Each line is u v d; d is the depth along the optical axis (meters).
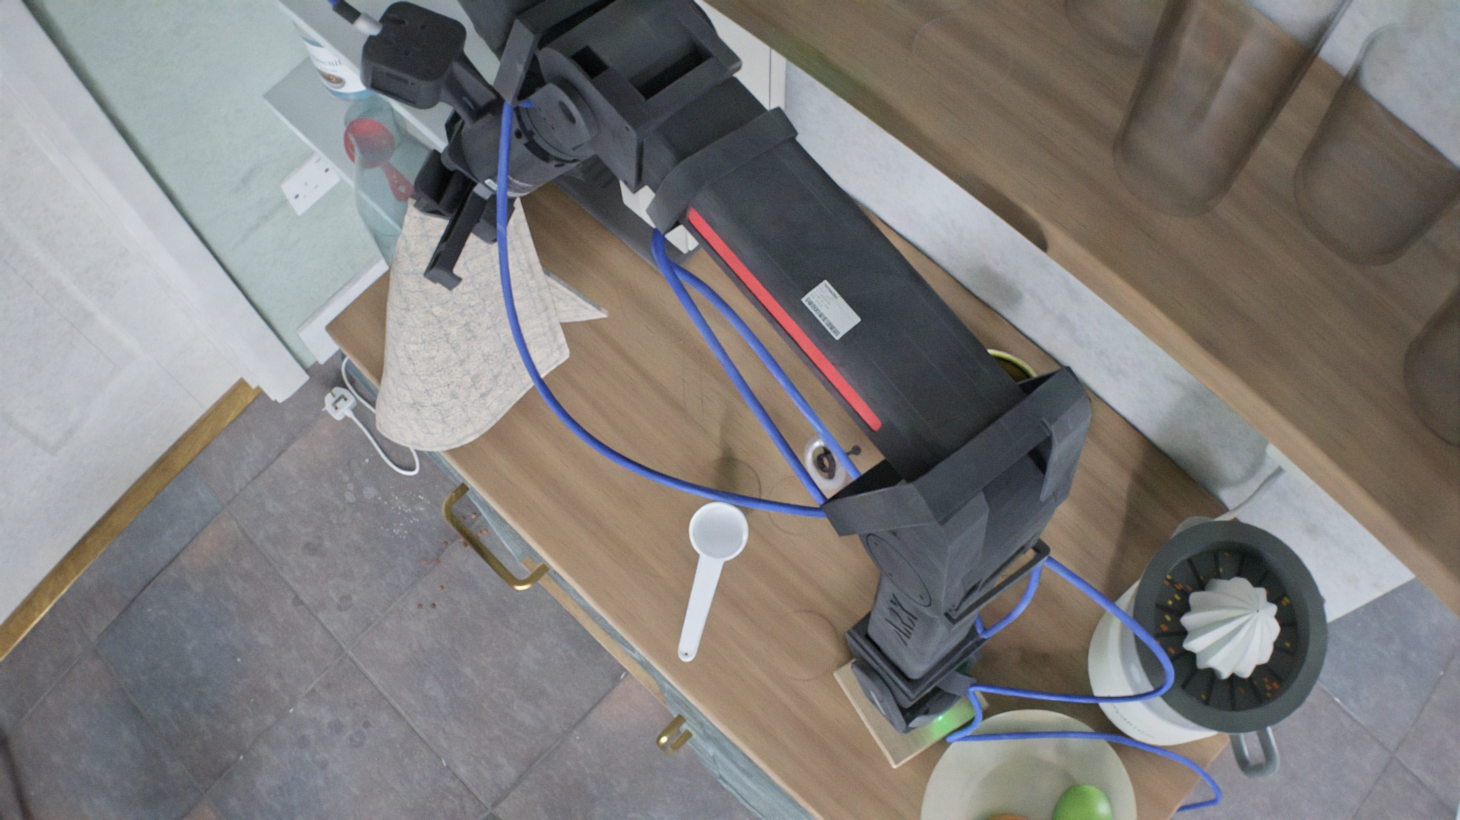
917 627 0.631
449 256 0.603
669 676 0.890
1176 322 0.478
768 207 0.469
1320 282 0.485
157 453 1.907
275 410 1.955
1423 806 1.667
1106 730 0.865
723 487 0.941
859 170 0.996
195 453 1.925
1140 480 0.936
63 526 1.806
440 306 0.794
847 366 0.461
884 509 0.477
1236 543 0.758
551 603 1.828
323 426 1.942
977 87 0.522
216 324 1.679
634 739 1.751
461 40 0.575
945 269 1.012
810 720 0.874
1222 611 0.712
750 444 0.954
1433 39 0.469
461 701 1.774
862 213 0.474
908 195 0.966
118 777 1.727
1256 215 0.497
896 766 0.850
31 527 1.734
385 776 1.733
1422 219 0.497
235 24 1.324
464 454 0.955
